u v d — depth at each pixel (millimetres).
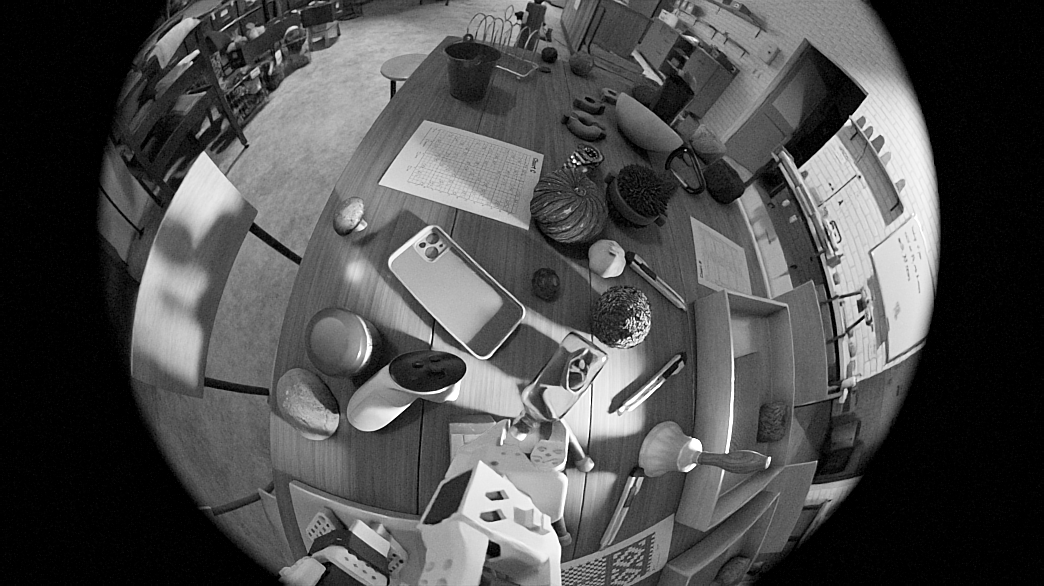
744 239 465
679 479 187
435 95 415
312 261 229
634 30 1952
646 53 3562
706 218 447
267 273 762
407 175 315
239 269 707
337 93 1383
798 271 1287
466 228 300
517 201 337
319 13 1343
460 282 264
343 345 155
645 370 264
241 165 924
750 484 145
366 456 152
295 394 141
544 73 559
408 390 157
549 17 3600
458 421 175
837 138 822
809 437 797
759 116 1897
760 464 81
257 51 1028
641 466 194
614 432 218
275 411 136
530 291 282
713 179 479
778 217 1482
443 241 283
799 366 349
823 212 909
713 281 364
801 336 378
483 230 305
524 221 324
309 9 1242
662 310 312
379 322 224
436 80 442
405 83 418
